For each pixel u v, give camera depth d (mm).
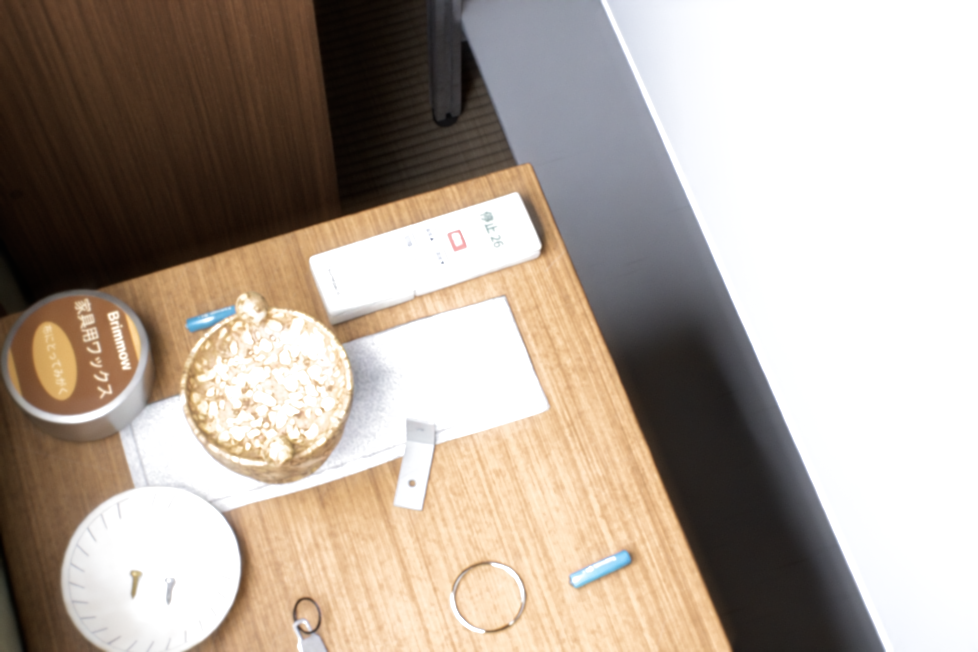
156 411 1135
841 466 893
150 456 1119
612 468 1123
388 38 2134
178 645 1047
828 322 848
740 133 897
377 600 1081
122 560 1084
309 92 1517
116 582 1078
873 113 716
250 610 1077
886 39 682
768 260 913
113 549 1085
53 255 1623
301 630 1070
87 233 1607
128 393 1094
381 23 2144
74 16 1304
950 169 659
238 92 1478
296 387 1061
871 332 793
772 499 1630
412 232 1174
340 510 1108
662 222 1762
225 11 1365
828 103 763
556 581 1088
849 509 900
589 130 1810
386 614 1077
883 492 841
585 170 1789
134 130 1476
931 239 696
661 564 1094
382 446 1125
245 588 1084
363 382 1144
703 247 1750
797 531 1616
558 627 1075
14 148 1438
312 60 1472
